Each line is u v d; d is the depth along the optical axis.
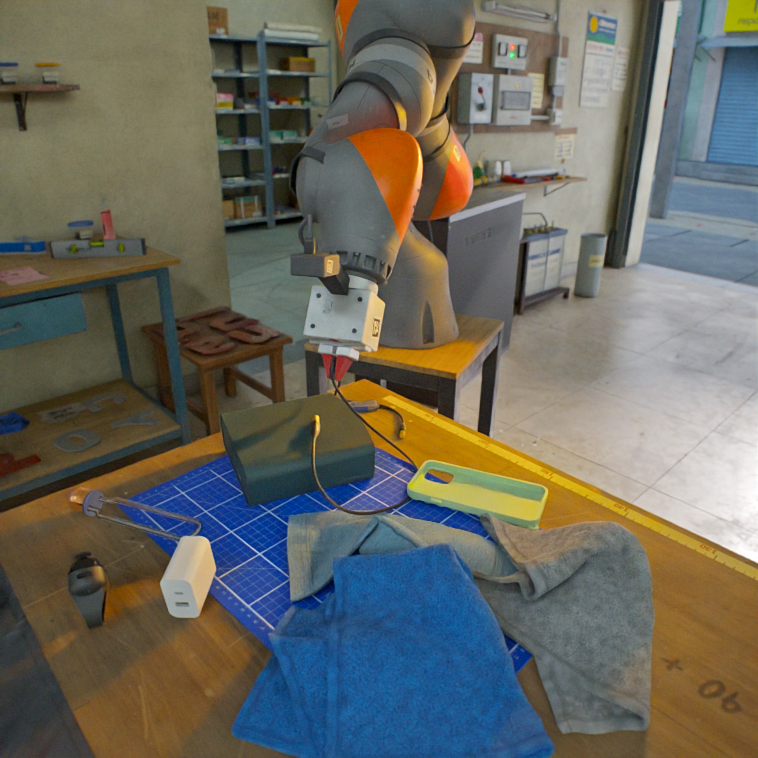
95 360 2.412
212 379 2.176
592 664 0.476
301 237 0.712
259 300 4.091
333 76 6.891
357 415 0.742
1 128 1.939
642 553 0.542
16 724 0.428
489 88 3.311
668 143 7.058
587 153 4.400
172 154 2.363
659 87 4.504
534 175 3.845
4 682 0.461
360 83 0.810
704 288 4.465
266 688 0.460
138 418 2.117
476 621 0.462
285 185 6.925
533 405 2.681
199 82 2.342
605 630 0.496
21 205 2.055
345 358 0.759
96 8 2.012
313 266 0.657
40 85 1.836
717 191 10.184
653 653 0.495
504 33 3.390
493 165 3.605
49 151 2.061
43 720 0.433
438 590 0.481
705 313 3.910
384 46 0.830
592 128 4.344
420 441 0.818
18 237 2.022
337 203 0.747
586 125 4.279
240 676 0.476
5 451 1.926
